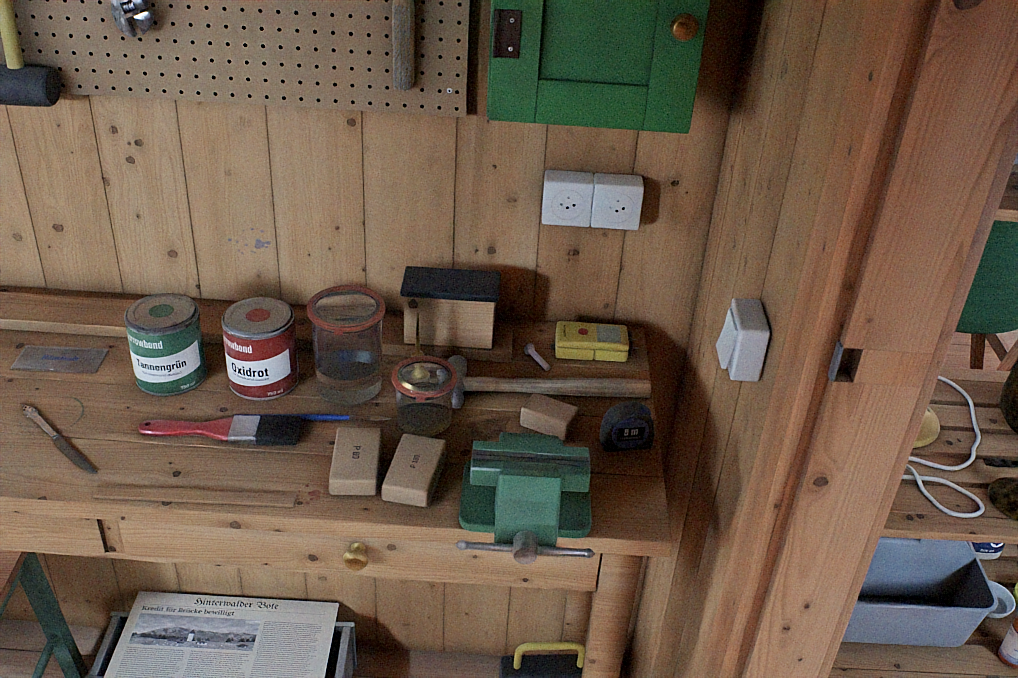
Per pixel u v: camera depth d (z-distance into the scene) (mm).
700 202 1573
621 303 1681
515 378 1527
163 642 1988
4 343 1563
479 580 1396
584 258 1637
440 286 1545
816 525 1089
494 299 1533
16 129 1543
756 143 1315
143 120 1528
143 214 1619
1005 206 1197
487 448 1230
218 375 1527
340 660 1982
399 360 1585
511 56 1261
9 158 1571
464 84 1456
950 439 1672
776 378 1085
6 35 1398
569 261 1641
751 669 1227
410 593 2094
